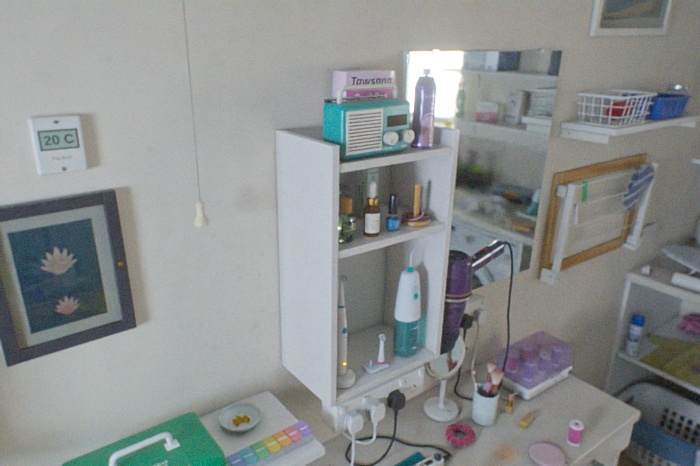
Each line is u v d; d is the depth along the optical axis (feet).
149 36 2.979
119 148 3.051
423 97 3.574
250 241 3.748
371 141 3.336
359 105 3.220
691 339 8.479
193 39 3.124
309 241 3.532
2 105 2.669
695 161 7.836
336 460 4.604
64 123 2.804
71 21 2.741
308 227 3.507
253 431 3.779
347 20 3.708
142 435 3.328
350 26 3.737
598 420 5.153
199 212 3.201
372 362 4.142
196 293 3.611
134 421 3.610
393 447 4.759
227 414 3.896
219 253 3.628
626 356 8.001
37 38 2.677
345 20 3.699
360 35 3.807
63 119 2.797
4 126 2.699
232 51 3.283
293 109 3.653
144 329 3.460
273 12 3.370
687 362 7.748
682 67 6.858
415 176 4.101
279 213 3.784
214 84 3.274
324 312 3.557
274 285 3.983
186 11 3.058
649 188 6.836
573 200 5.771
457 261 4.184
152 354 3.546
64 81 2.797
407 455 4.673
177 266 3.471
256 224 3.738
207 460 3.146
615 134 5.191
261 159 3.615
